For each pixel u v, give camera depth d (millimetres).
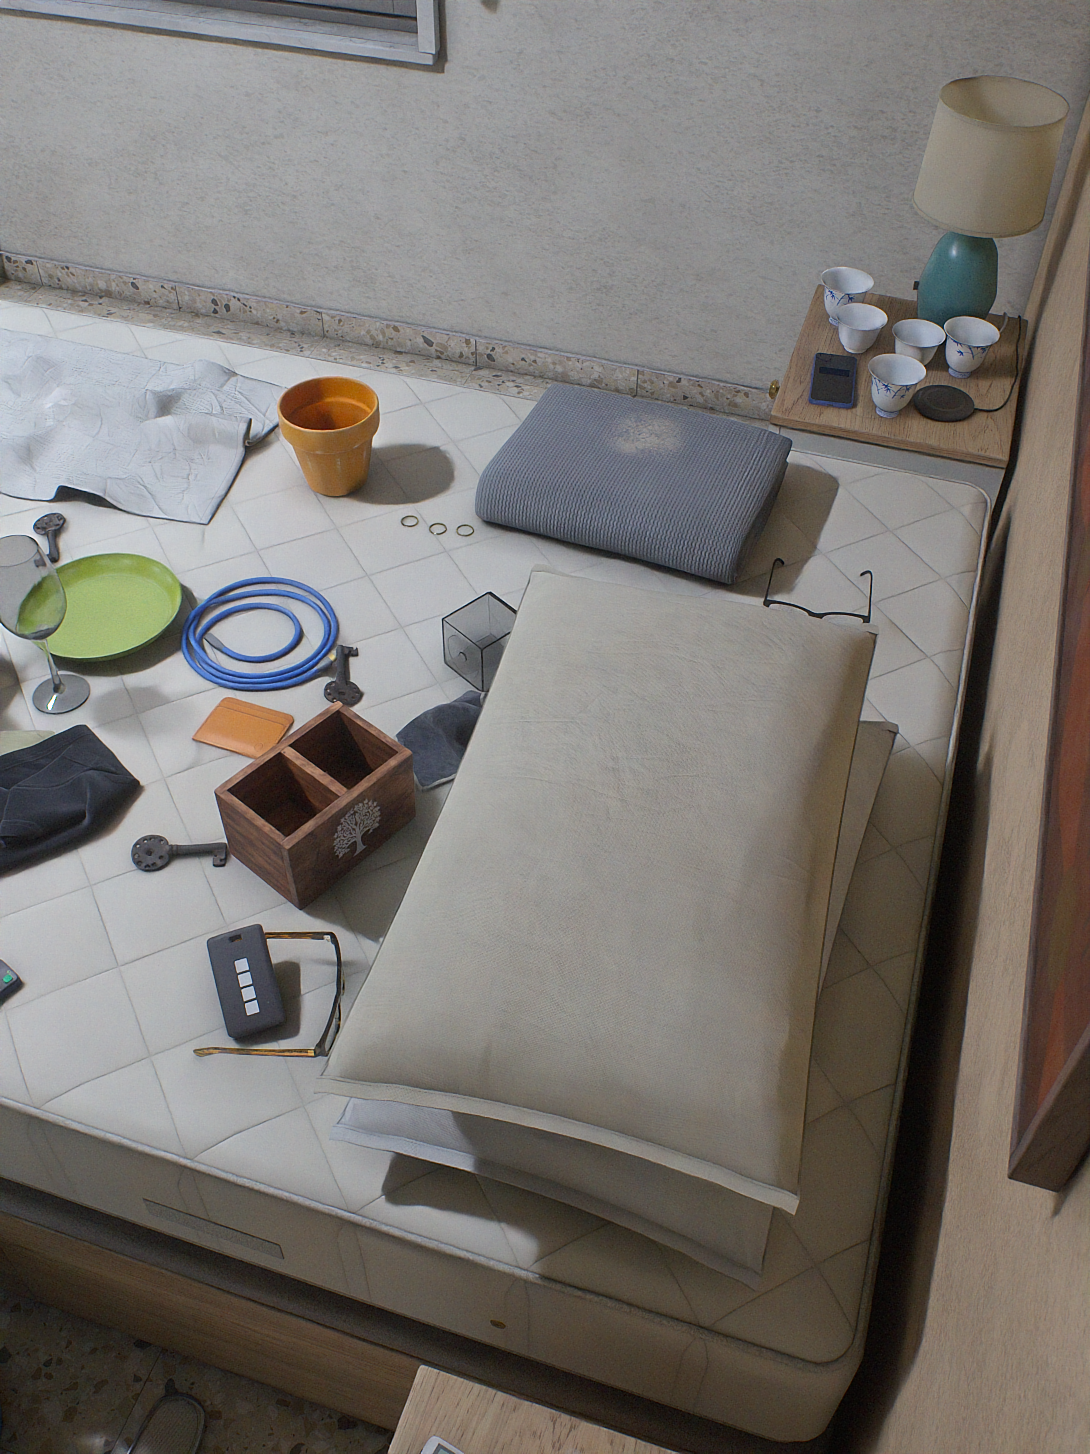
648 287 2987
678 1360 1201
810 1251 1204
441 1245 1214
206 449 2010
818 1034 1357
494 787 1250
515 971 1117
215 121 3029
